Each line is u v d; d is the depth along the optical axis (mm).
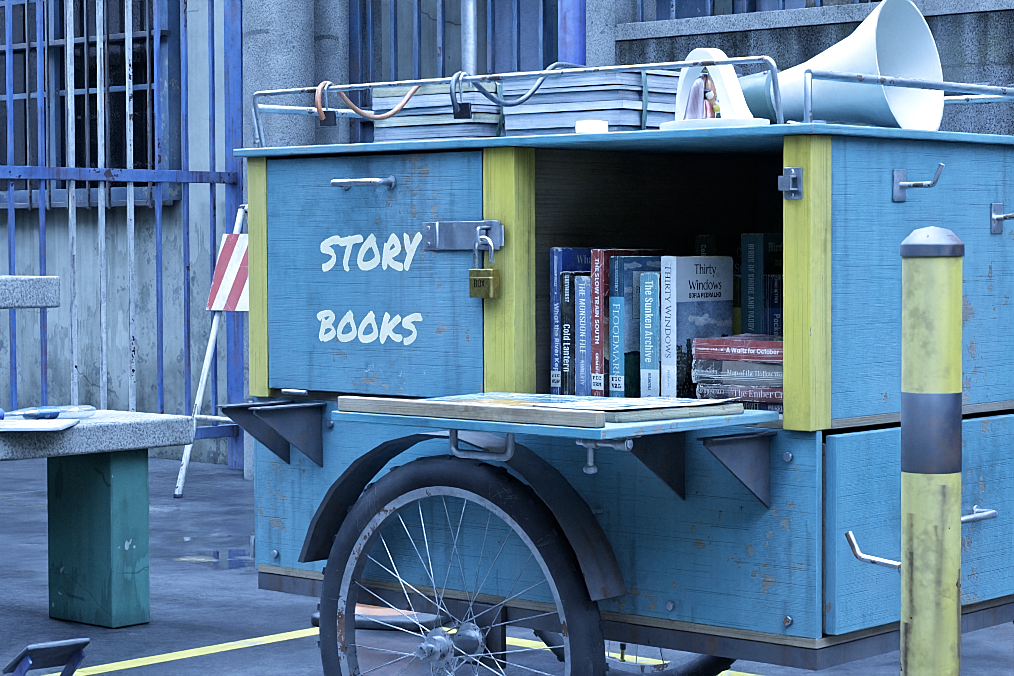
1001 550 3022
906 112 3063
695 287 2957
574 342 3038
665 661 4282
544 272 3098
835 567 2731
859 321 2786
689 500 2854
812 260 2705
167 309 8327
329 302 3256
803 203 2707
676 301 2928
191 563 5625
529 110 3208
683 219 3326
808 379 2711
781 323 3153
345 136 7707
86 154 8434
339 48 7676
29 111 8667
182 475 7080
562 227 3123
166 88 8196
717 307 2995
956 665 2261
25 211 8881
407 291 3152
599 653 2878
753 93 3090
